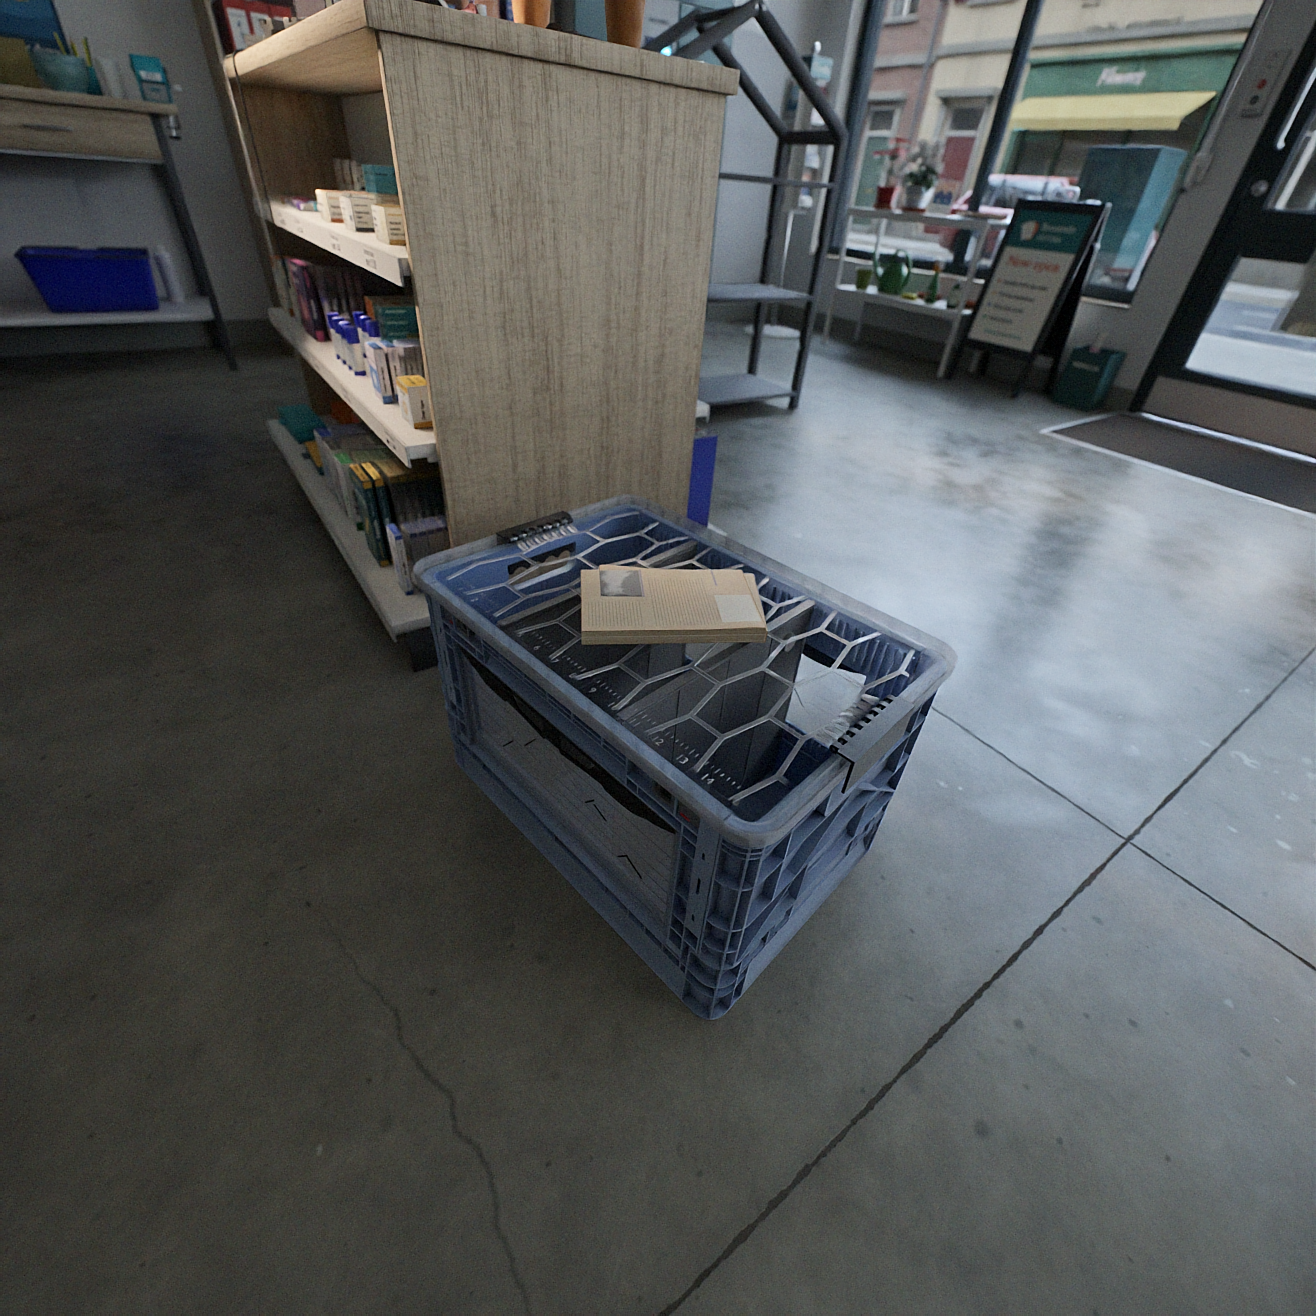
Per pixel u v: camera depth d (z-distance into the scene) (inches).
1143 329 125.01
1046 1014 31.21
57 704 43.26
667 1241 23.53
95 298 98.41
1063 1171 26.12
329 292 58.98
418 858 35.70
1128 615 63.53
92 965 29.89
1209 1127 27.78
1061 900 36.48
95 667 46.52
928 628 58.92
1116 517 84.38
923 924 34.64
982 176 143.83
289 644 50.29
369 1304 21.70
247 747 41.38
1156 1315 22.87
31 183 99.44
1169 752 47.41
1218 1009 32.02
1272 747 48.72
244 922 32.06
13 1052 26.86
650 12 120.62
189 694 44.96
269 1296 21.69
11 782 37.87
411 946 31.68
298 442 71.71
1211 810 42.97
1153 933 35.20
